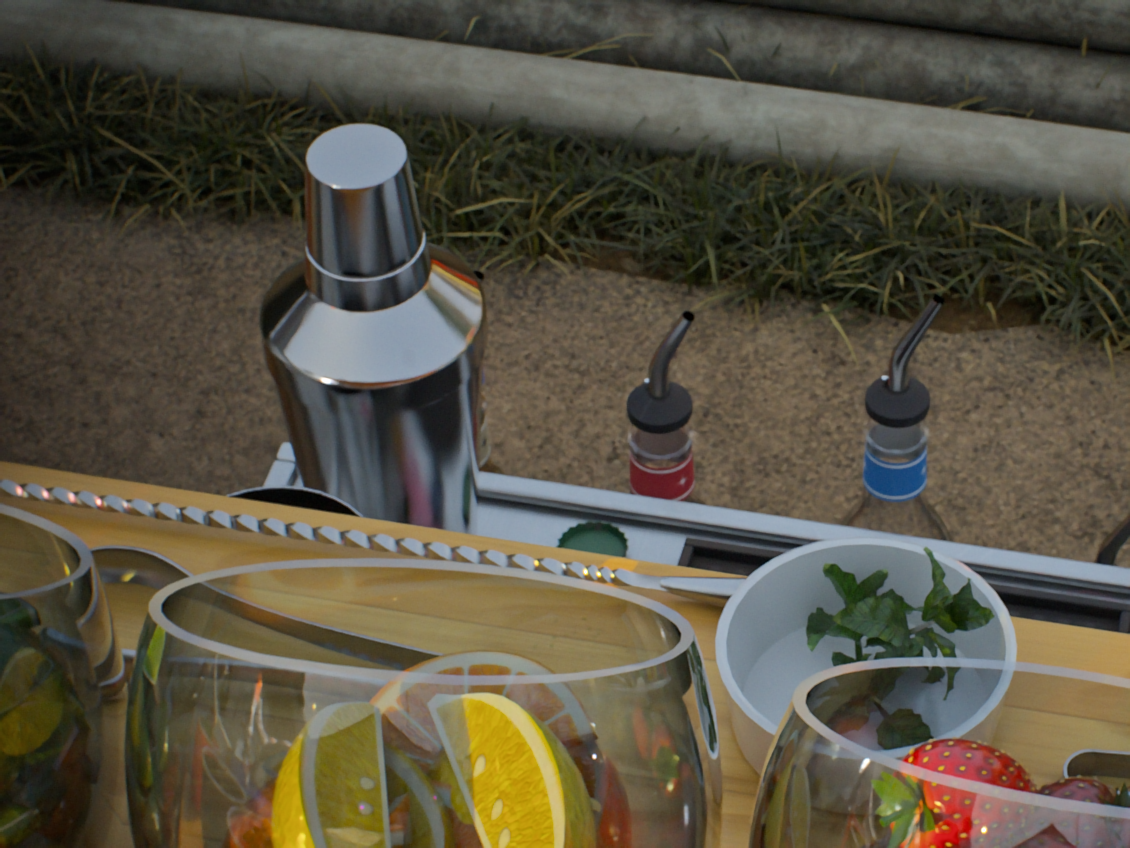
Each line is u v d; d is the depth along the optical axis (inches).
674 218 109.53
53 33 115.58
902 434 61.09
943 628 36.78
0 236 111.78
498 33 116.31
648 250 109.69
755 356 107.90
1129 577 58.16
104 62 115.50
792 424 105.66
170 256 111.11
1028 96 113.82
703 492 103.46
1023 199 110.17
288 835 31.71
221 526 39.48
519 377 107.07
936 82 114.22
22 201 113.09
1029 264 108.86
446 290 53.19
